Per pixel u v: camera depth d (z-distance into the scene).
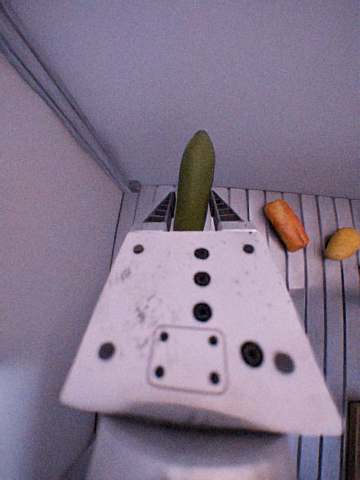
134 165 0.339
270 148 0.249
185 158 0.113
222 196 0.395
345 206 0.353
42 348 0.196
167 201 0.132
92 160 0.281
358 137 0.194
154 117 0.215
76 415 0.261
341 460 0.254
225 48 0.128
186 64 0.145
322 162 0.257
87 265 0.299
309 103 0.165
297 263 0.343
